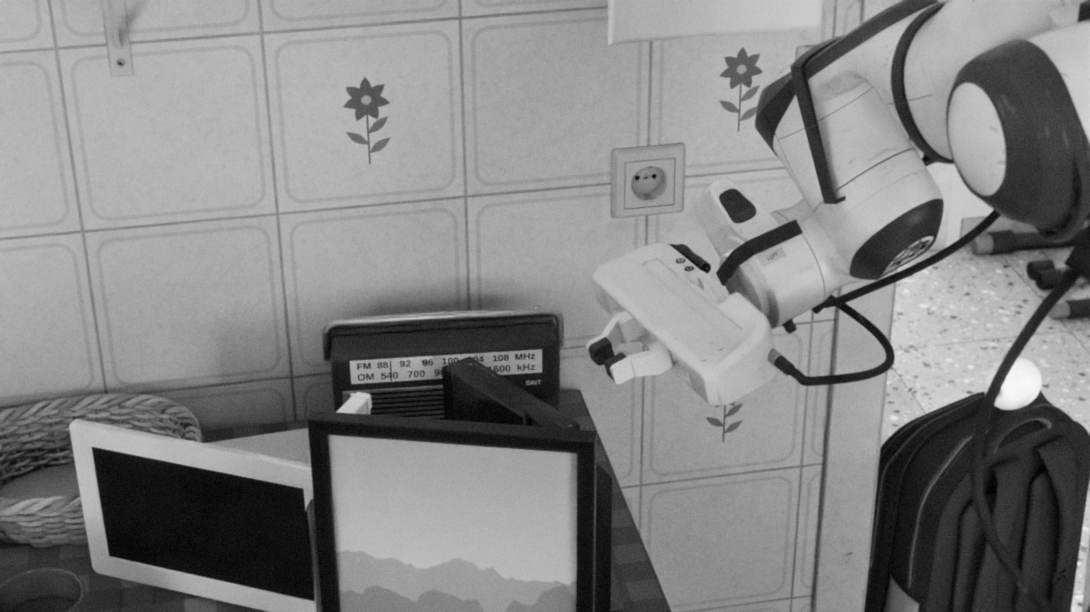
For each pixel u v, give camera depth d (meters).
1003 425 2.583
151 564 1.759
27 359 1.943
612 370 1.484
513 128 1.923
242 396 2.016
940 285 3.871
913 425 2.706
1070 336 3.679
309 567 1.686
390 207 1.940
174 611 1.737
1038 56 1.046
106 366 1.965
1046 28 1.126
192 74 1.827
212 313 1.959
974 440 1.083
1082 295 3.828
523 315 1.923
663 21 1.773
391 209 1.941
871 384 2.159
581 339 2.065
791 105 1.451
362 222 1.942
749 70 1.944
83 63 1.800
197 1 1.792
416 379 1.910
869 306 2.105
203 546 1.723
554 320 2.046
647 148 1.960
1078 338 3.671
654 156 1.961
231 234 1.919
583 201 1.981
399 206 1.941
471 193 1.950
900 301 3.811
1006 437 2.614
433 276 1.990
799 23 1.802
